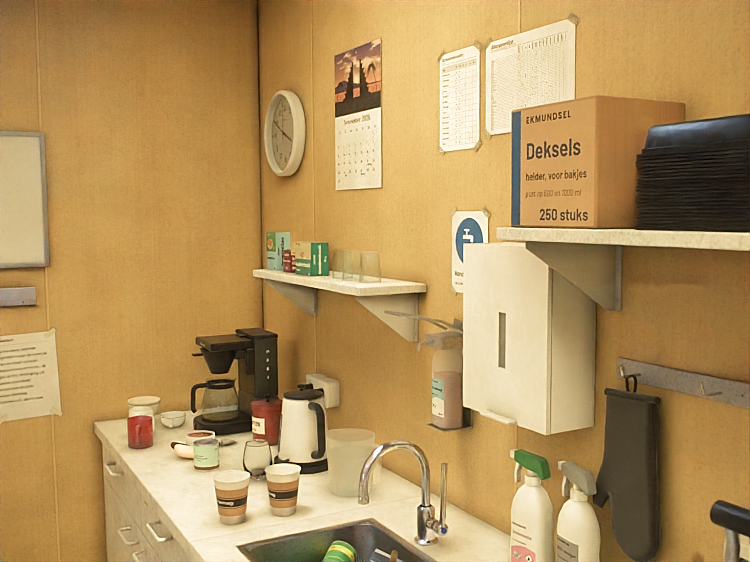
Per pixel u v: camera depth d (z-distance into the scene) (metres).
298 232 2.902
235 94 3.130
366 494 1.776
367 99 2.398
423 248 2.174
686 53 1.395
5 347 2.802
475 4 1.919
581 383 1.611
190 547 1.867
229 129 3.129
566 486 1.617
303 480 2.303
